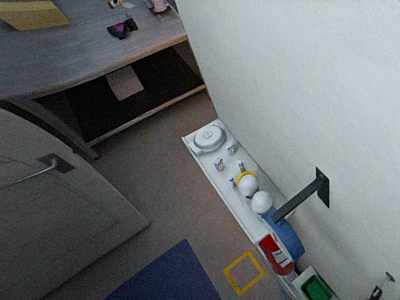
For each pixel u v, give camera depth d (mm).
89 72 2227
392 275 569
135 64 3253
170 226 2236
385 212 460
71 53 2388
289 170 765
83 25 2699
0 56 2318
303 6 362
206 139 1057
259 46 526
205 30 738
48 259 1844
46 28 2628
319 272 1149
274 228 558
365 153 420
